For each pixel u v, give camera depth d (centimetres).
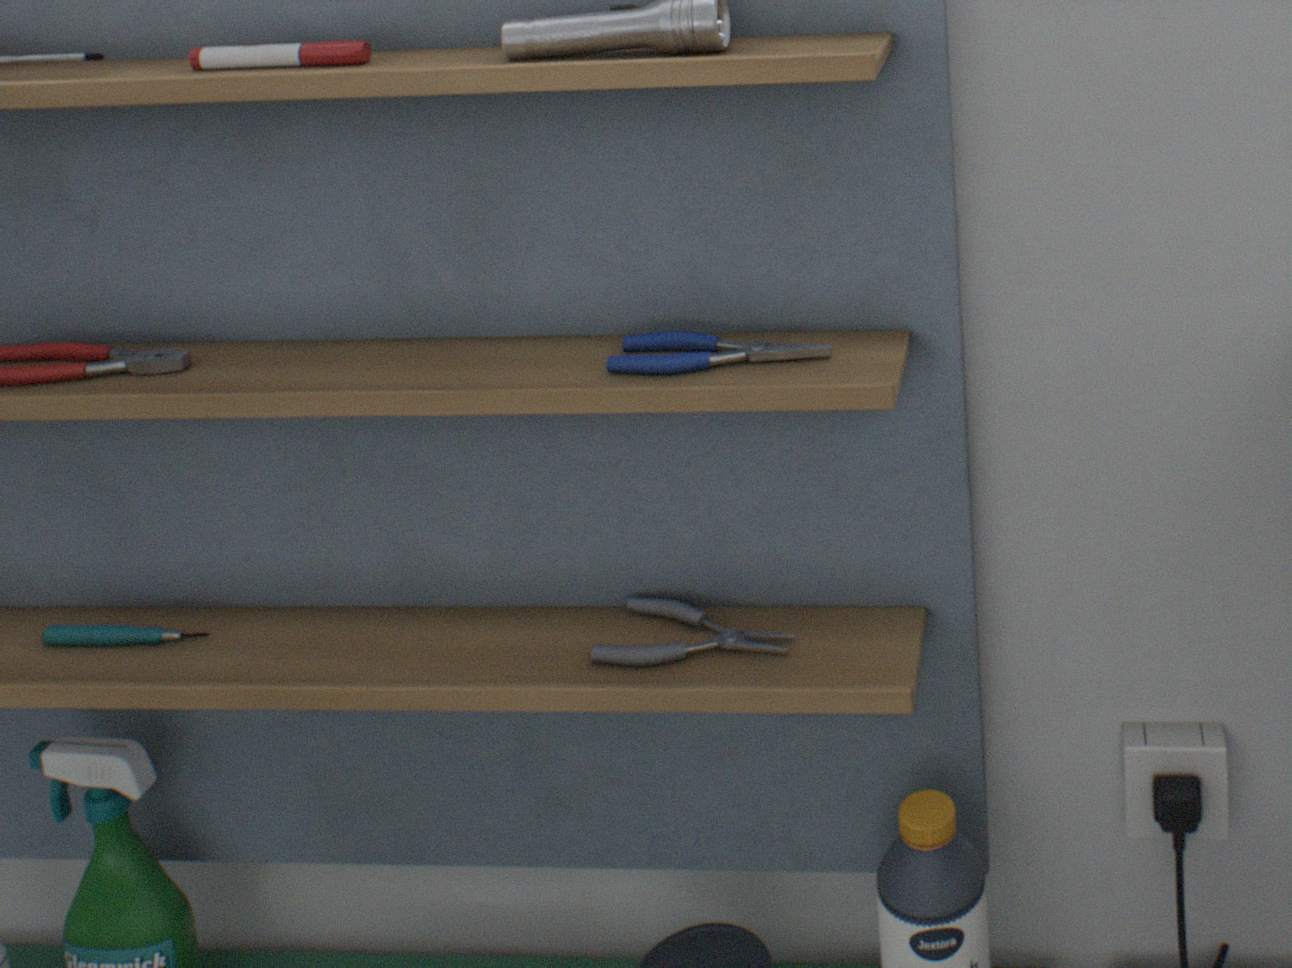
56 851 125.8
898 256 110.0
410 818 122.2
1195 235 112.4
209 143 113.1
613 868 126.6
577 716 119.2
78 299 116.4
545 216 111.8
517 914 128.3
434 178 112.0
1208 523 116.4
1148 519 116.8
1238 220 111.9
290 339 115.4
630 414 114.1
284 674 110.2
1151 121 111.1
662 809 120.0
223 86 99.5
